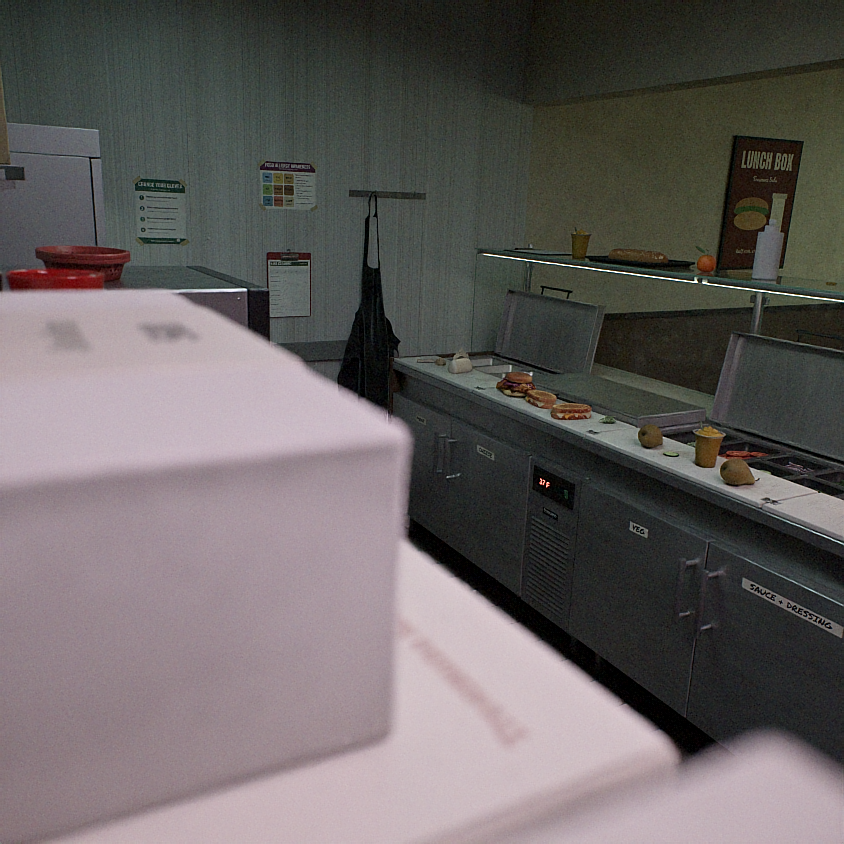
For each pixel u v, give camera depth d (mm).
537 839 74
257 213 3916
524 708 242
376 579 209
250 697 199
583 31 4035
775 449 2866
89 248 1809
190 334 311
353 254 4205
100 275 896
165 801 197
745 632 2338
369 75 4019
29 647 172
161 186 3680
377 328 4283
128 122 3556
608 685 2995
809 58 3022
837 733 2118
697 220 5303
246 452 183
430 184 4320
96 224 2812
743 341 3080
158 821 194
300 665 204
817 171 5729
